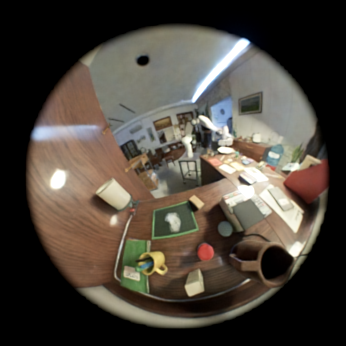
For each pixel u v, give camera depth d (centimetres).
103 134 28.9
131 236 26.5
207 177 92.9
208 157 84.4
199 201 34.6
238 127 124.9
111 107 102.8
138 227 31.3
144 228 30.5
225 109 263.5
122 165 47.9
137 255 16.7
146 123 294.9
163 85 106.3
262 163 34.1
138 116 246.7
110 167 35.1
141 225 32.3
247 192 29.6
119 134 294.0
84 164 17.1
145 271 9.4
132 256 16.1
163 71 57.0
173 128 335.4
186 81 101.4
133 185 57.2
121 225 29.9
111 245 17.1
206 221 27.1
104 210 23.4
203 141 332.2
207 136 256.6
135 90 90.5
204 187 45.6
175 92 154.4
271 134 51.3
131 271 10.2
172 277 10.2
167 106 240.0
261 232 11.8
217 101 138.9
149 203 46.5
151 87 101.7
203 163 93.7
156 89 116.5
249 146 93.0
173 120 306.7
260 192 25.0
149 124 301.6
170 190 153.4
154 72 54.6
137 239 24.5
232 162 59.9
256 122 70.9
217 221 25.2
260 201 20.7
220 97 118.3
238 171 46.6
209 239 20.0
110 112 119.8
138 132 316.7
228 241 16.4
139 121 279.6
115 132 263.6
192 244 20.3
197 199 36.0
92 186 20.4
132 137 326.2
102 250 11.5
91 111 15.3
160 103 212.3
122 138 313.8
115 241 20.5
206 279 7.7
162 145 390.6
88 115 14.3
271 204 16.4
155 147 391.7
